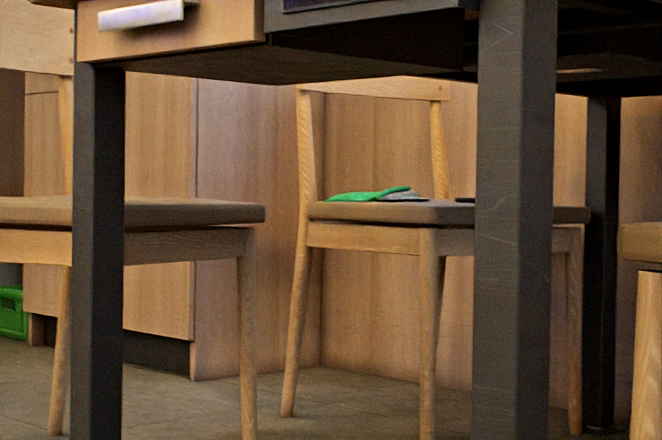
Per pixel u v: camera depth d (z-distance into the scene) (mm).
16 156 4072
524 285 964
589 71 1632
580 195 2471
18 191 4081
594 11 1401
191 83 2742
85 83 1442
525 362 969
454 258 2727
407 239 2058
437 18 1355
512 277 962
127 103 2937
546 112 978
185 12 1249
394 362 2870
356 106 2962
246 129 2861
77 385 1460
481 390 987
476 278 990
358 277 2960
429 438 2004
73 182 1464
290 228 2974
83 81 1445
